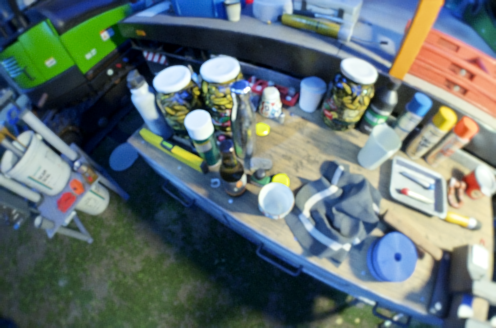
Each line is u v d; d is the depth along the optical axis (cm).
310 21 66.2
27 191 84.6
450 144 40.2
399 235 35.5
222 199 51.9
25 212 75.6
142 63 197.4
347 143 58.4
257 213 48.7
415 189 45.5
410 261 31.4
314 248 40.7
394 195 43.3
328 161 55.4
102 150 170.3
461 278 24.1
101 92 156.7
